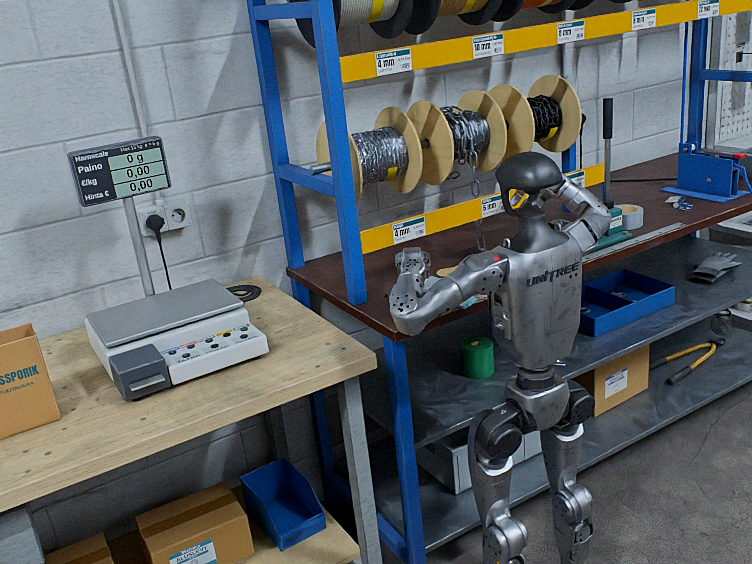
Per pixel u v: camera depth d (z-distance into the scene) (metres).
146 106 2.006
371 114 2.366
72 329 2.063
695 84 3.078
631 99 2.950
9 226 1.911
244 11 2.073
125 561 2.159
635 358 2.759
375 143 2.055
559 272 1.642
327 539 2.157
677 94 3.081
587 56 2.771
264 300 2.109
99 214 2.018
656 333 2.493
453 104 2.518
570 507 1.959
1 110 1.832
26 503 1.527
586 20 2.158
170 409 1.595
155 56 1.984
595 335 2.509
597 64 2.807
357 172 1.979
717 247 3.143
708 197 2.533
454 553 2.374
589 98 2.832
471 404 2.203
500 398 2.217
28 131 1.875
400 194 2.505
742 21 3.094
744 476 2.571
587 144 2.891
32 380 1.551
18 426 1.561
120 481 2.258
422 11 2.025
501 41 2.019
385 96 2.375
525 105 2.236
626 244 2.215
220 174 2.163
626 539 2.353
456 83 2.502
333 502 2.655
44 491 1.417
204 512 2.105
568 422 1.928
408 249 1.728
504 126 2.180
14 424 1.556
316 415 2.515
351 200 1.913
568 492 1.987
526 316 1.641
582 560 2.065
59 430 1.562
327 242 2.408
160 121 2.035
